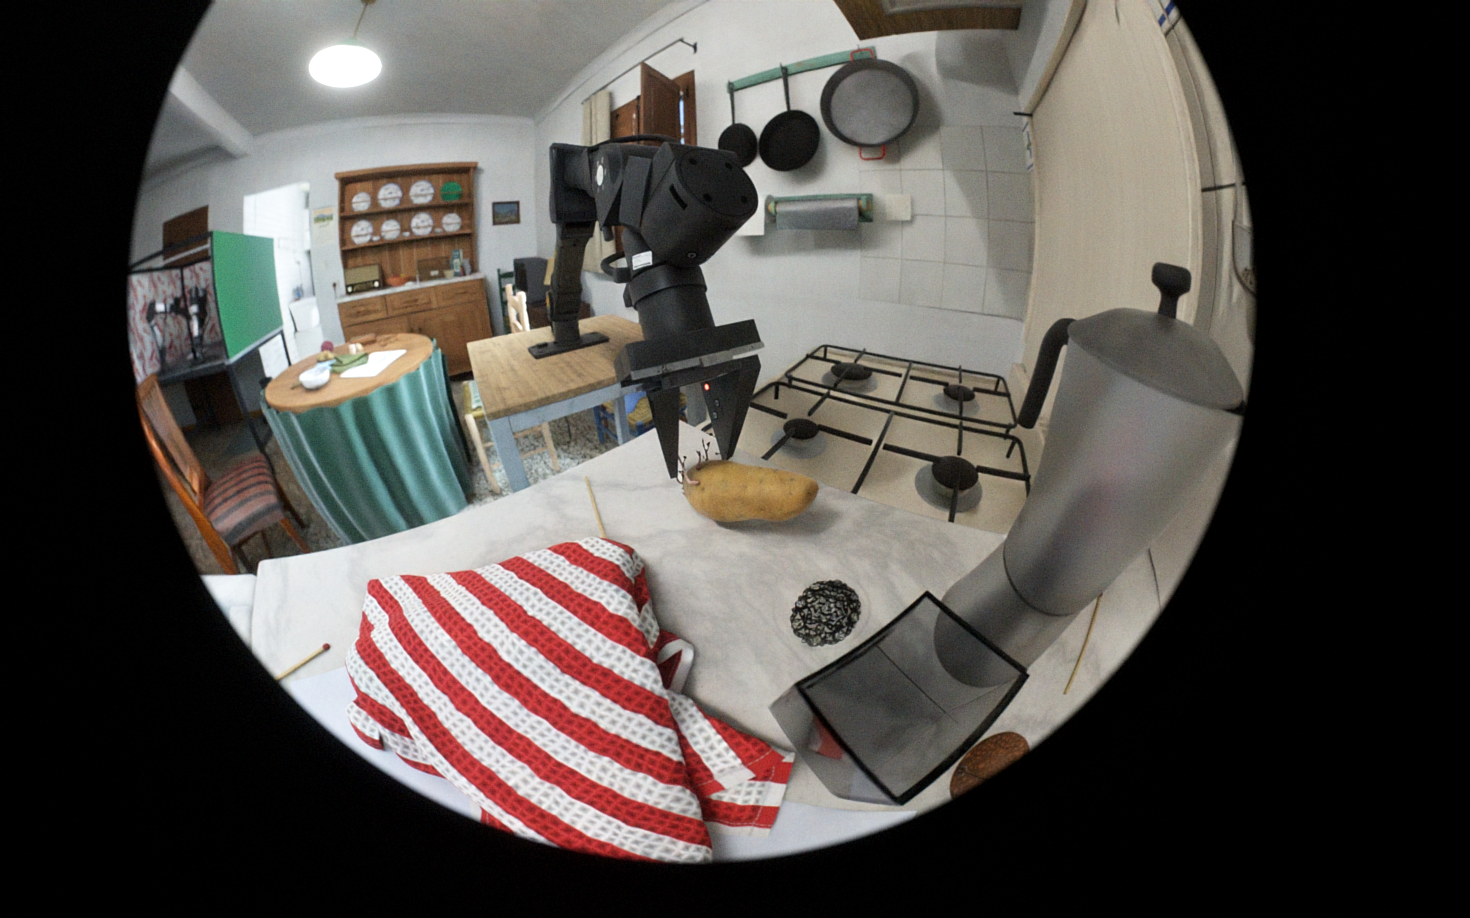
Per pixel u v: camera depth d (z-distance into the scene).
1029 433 0.287
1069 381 0.064
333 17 0.434
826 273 1.156
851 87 0.915
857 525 0.199
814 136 1.056
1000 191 0.654
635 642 0.098
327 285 1.589
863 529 0.194
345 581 0.074
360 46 0.538
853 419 0.497
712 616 0.138
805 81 1.040
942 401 0.489
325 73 0.538
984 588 0.071
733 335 0.228
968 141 0.691
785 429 0.451
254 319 0.733
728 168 0.205
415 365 0.925
